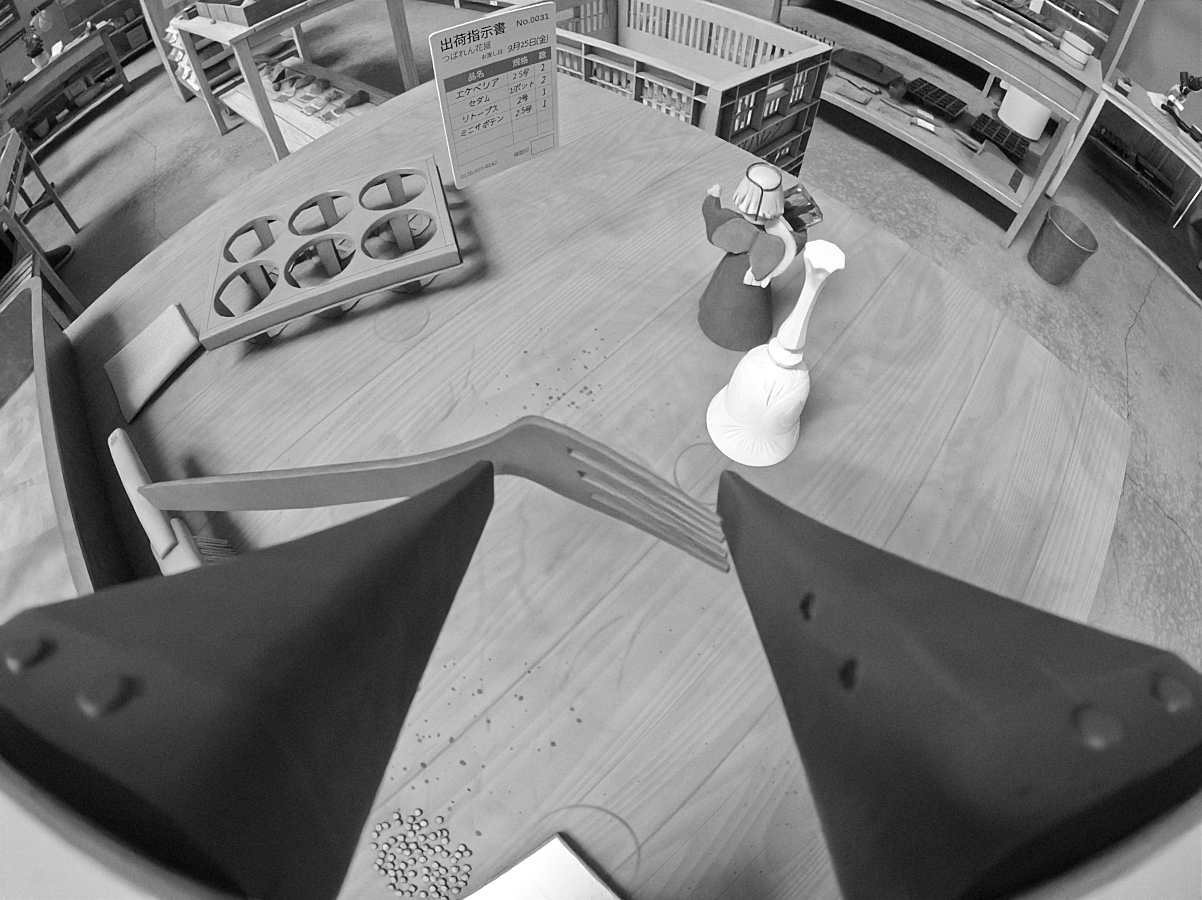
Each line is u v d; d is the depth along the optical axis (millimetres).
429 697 330
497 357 465
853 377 458
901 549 380
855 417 438
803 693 59
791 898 258
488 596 366
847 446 424
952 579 57
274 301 436
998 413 442
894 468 414
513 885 260
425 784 300
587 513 397
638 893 266
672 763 311
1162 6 1146
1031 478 407
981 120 1810
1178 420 1329
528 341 474
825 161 1902
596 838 285
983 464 415
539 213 562
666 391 449
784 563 72
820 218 378
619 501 111
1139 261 1804
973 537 382
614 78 756
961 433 431
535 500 402
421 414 437
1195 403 1373
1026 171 1701
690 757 312
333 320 490
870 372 461
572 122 663
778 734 318
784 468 415
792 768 305
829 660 53
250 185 626
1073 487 402
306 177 622
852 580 58
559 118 669
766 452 404
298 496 135
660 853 280
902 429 432
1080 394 456
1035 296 1585
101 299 530
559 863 269
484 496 108
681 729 322
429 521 76
